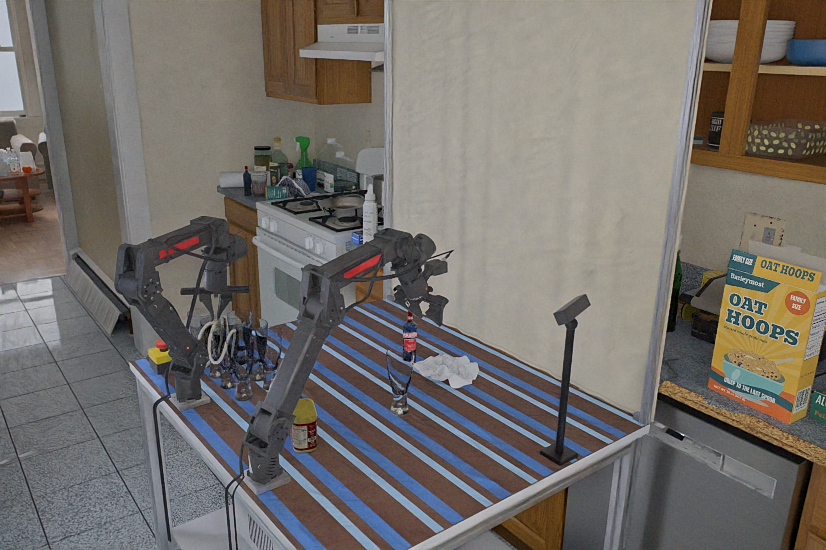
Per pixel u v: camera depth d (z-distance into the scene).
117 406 3.389
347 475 1.481
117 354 3.946
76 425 3.218
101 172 4.253
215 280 1.767
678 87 1.493
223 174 3.846
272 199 3.551
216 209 3.973
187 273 3.973
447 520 1.346
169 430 3.189
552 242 1.856
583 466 1.565
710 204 2.220
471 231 2.097
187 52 3.650
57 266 5.441
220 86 3.800
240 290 1.828
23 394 3.490
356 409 1.747
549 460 1.546
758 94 2.028
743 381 1.604
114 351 3.983
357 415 1.719
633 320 1.691
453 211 2.152
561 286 1.852
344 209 2.962
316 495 1.414
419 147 2.219
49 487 2.772
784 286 1.487
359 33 3.079
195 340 1.724
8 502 2.679
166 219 3.819
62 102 4.817
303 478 1.468
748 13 1.719
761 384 1.568
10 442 3.075
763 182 2.071
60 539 2.488
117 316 4.174
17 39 8.251
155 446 2.058
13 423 3.226
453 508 1.381
